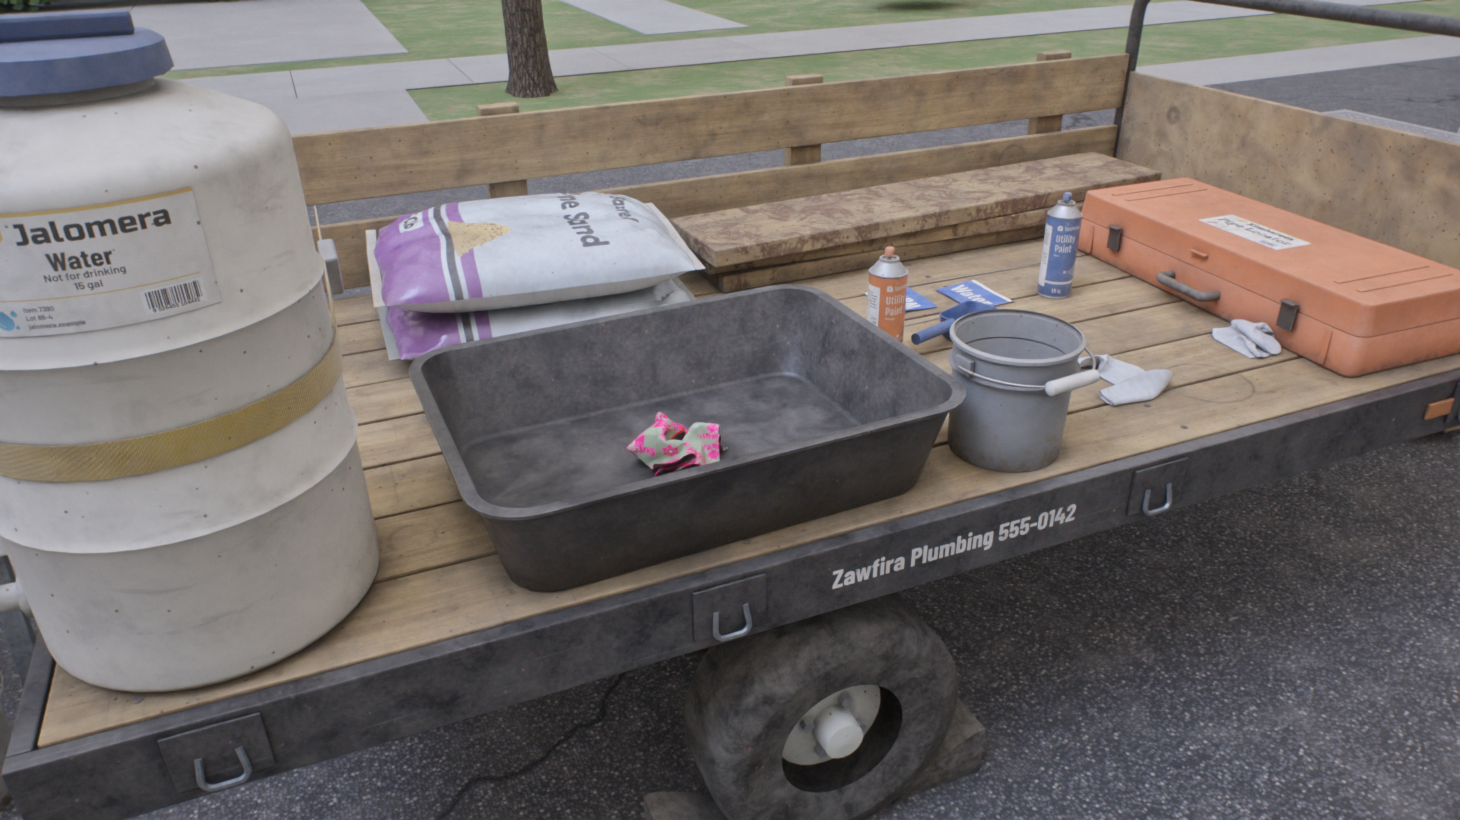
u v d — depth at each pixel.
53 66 0.894
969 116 2.500
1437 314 1.740
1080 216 2.004
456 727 1.894
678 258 1.879
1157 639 2.079
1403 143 2.020
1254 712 1.898
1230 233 2.002
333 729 1.152
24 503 0.995
